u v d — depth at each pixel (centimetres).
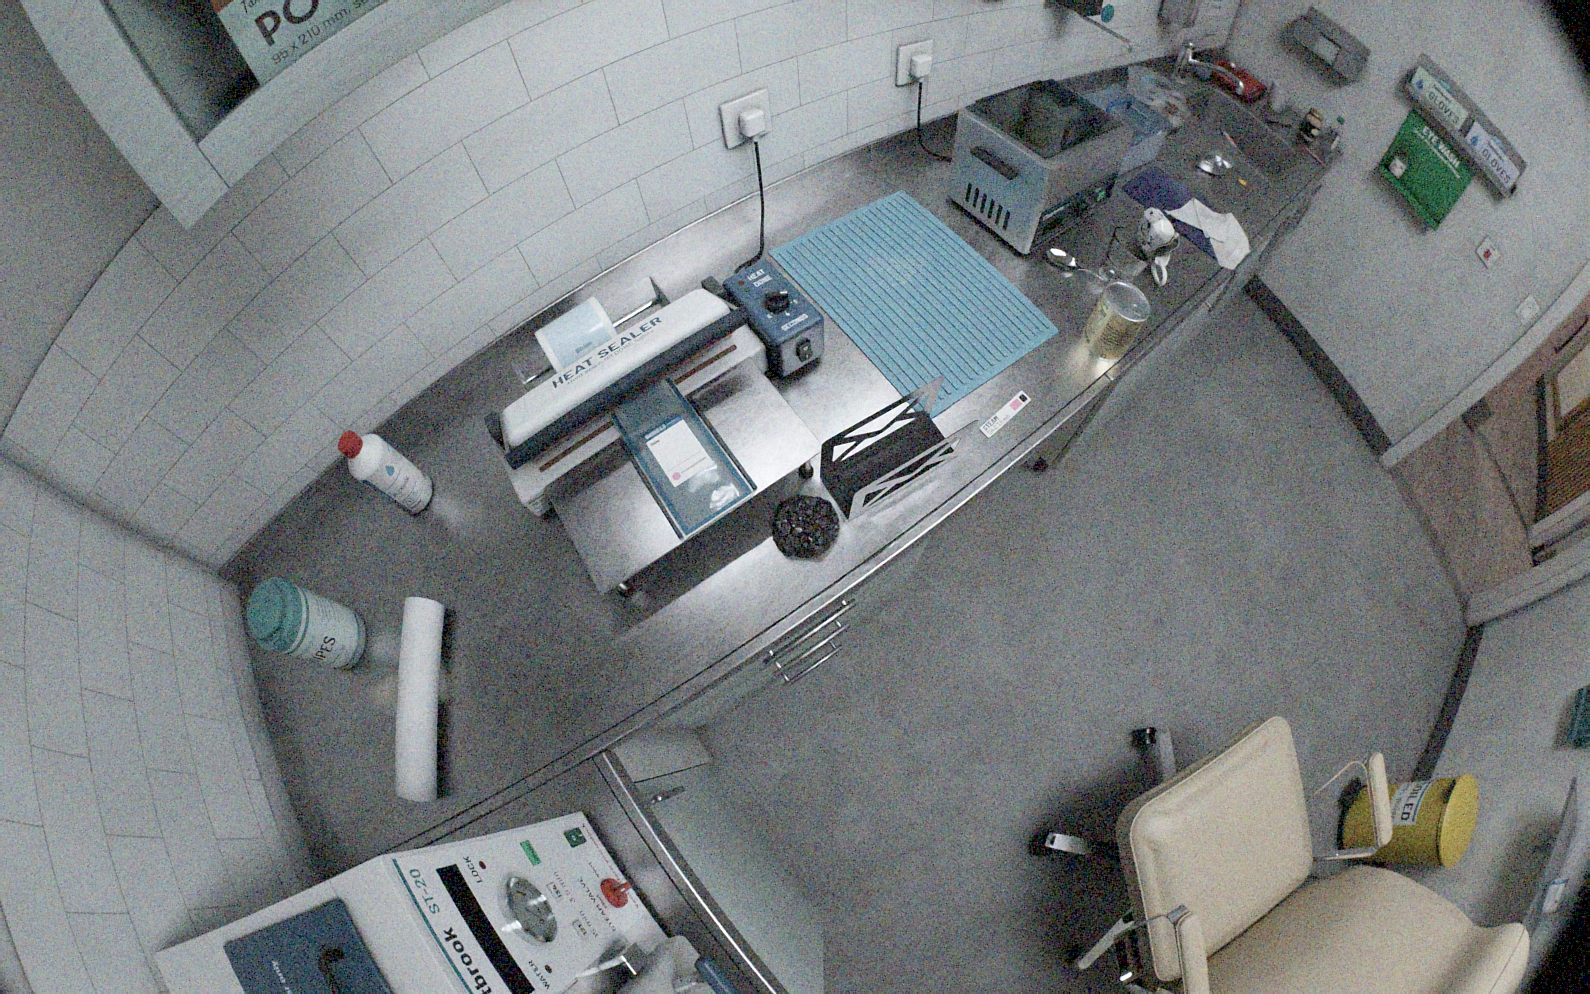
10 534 27.7
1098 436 173.6
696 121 76.5
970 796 136.2
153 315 42.0
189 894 32.9
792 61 75.2
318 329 63.5
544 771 66.5
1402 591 131.2
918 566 163.6
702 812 101.3
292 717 70.5
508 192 68.5
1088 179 82.4
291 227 50.4
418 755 63.0
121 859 25.8
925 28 80.2
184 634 59.9
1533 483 124.0
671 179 83.2
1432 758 94.3
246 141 22.3
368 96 45.3
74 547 40.8
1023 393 81.3
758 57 71.8
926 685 150.2
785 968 71.4
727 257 96.8
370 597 78.0
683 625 73.1
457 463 85.8
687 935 56.7
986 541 164.3
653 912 58.2
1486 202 58.9
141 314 40.4
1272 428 167.2
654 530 70.8
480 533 80.6
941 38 83.7
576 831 56.1
